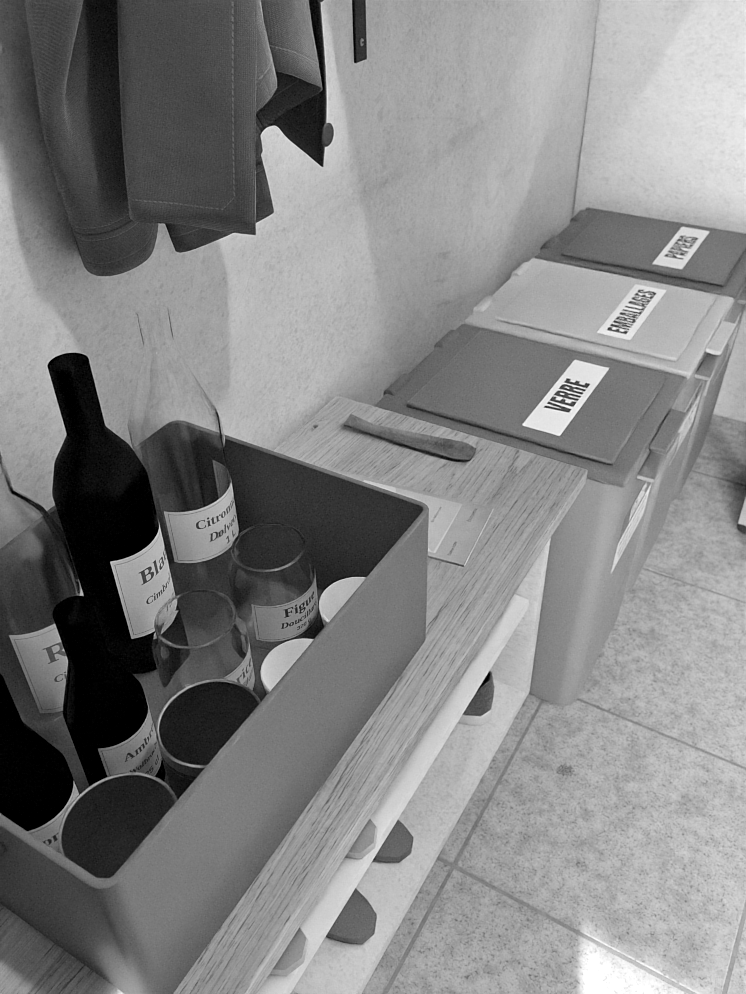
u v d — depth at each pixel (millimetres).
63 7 539
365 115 1047
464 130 1291
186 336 883
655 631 1428
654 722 1285
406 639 757
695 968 1011
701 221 1727
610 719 1291
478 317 1348
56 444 773
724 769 1219
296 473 778
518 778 1216
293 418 1112
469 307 1514
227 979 578
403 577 705
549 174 1663
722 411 1921
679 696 1322
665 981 1001
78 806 559
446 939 1044
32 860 502
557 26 1480
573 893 1084
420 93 1146
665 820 1160
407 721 739
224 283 910
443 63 1175
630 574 1472
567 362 1216
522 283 1442
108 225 667
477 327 1322
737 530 1622
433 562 897
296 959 776
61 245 713
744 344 1815
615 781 1208
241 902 619
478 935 1047
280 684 571
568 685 1274
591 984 1000
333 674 639
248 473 814
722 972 1006
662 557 1569
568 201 1810
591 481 1035
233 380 975
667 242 1546
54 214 698
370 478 1009
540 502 971
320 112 684
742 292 1489
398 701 757
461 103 1257
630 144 1718
